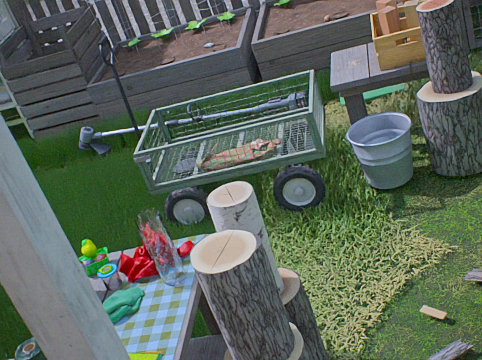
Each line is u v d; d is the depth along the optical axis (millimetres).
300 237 3439
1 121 1057
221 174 3563
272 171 3960
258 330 2153
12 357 3257
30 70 5114
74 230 4065
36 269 1097
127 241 3791
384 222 3309
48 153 5008
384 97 4327
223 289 2066
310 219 3601
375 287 2987
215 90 4830
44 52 5713
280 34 4727
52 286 1112
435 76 3313
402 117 3563
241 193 2357
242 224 2346
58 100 5216
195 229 3665
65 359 1194
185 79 4812
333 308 3012
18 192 1061
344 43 4559
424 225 3283
